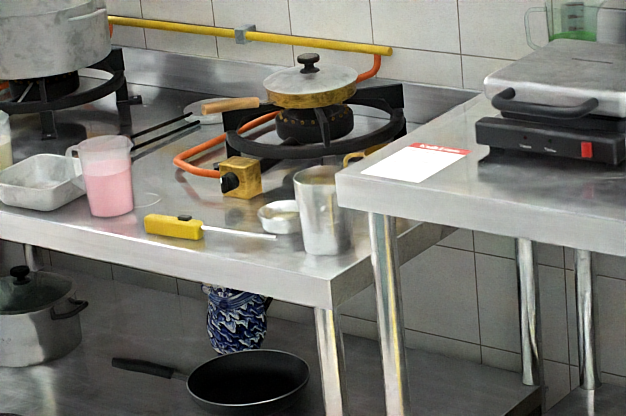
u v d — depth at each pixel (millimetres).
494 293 3583
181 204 3232
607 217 2504
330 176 2984
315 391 3572
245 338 3698
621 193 2583
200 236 3065
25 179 3377
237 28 3703
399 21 3499
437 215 2679
